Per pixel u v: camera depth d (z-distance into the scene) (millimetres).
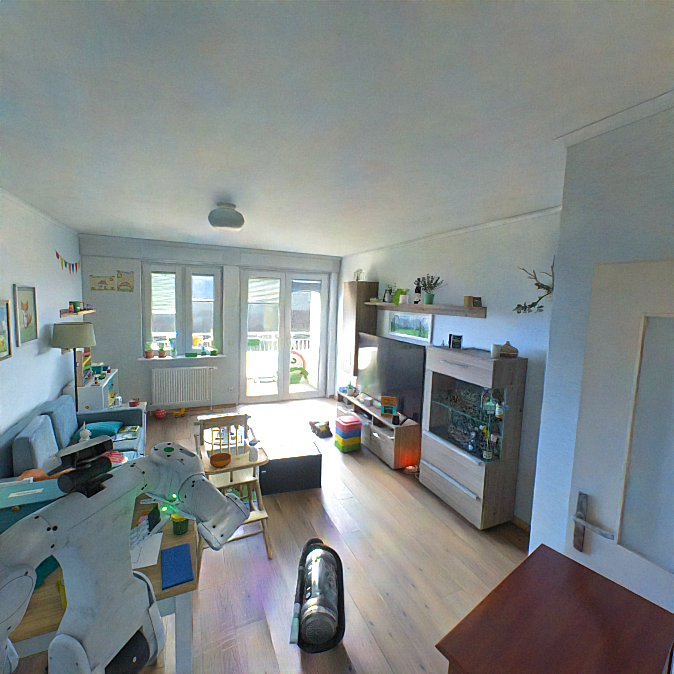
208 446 3094
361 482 3494
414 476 3649
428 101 1274
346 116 1398
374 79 1157
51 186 2496
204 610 2021
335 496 3231
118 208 3091
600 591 1146
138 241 4784
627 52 996
